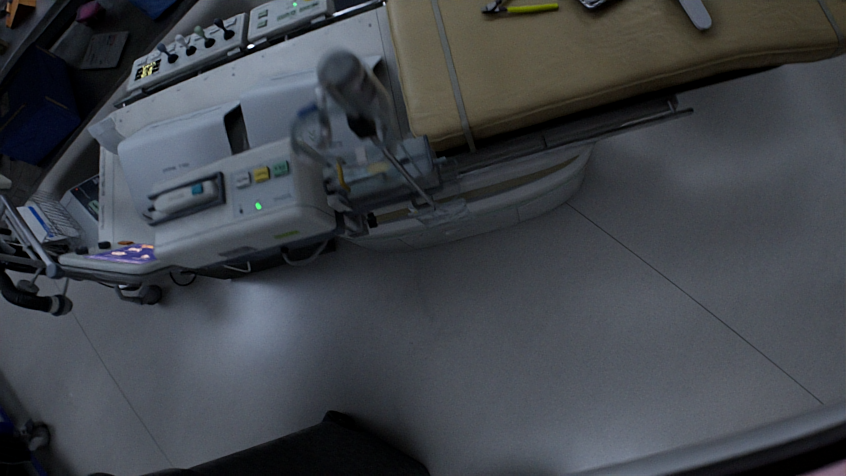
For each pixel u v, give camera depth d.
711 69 0.962
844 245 1.537
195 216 0.810
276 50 1.272
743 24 0.934
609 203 1.757
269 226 0.783
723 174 1.689
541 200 1.548
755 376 1.515
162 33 1.909
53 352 2.174
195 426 1.913
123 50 1.935
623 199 1.749
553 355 1.679
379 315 1.850
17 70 1.809
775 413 1.473
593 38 0.998
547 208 1.686
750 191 1.654
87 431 2.028
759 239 1.611
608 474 0.456
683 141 1.748
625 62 0.971
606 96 0.990
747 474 0.293
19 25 1.511
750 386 1.512
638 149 1.779
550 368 1.671
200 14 2.453
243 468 1.016
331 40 1.238
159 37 1.911
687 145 1.742
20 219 1.078
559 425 1.621
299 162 0.802
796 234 1.585
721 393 1.528
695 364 1.569
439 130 1.028
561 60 1.002
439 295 1.817
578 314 1.692
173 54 1.341
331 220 0.856
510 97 1.008
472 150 1.079
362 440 1.602
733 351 1.550
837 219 1.562
